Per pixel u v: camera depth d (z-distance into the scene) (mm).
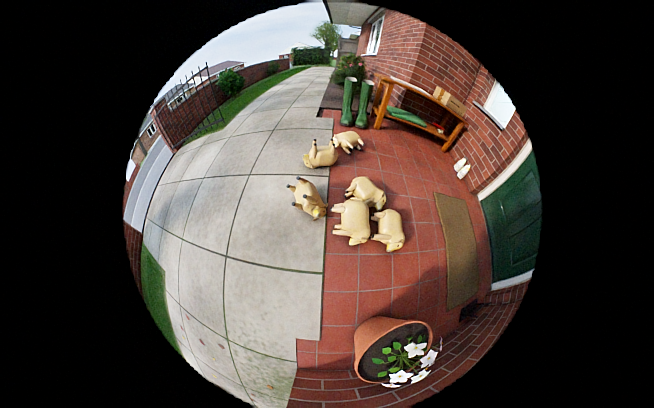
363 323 388
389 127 982
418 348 141
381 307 435
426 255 537
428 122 956
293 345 335
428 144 970
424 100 746
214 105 1215
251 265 465
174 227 452
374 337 229
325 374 249
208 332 250
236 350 253
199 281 374
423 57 332
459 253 538
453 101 476
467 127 642
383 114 791
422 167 796
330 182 663
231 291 399
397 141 891
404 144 888
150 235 336
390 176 717
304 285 459
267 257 489
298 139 792
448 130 938
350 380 203
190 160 709
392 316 415
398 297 453
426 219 621
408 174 743
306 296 440
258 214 561
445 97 501
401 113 823
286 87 1457
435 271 502
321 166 699
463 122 579
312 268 490
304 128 854
